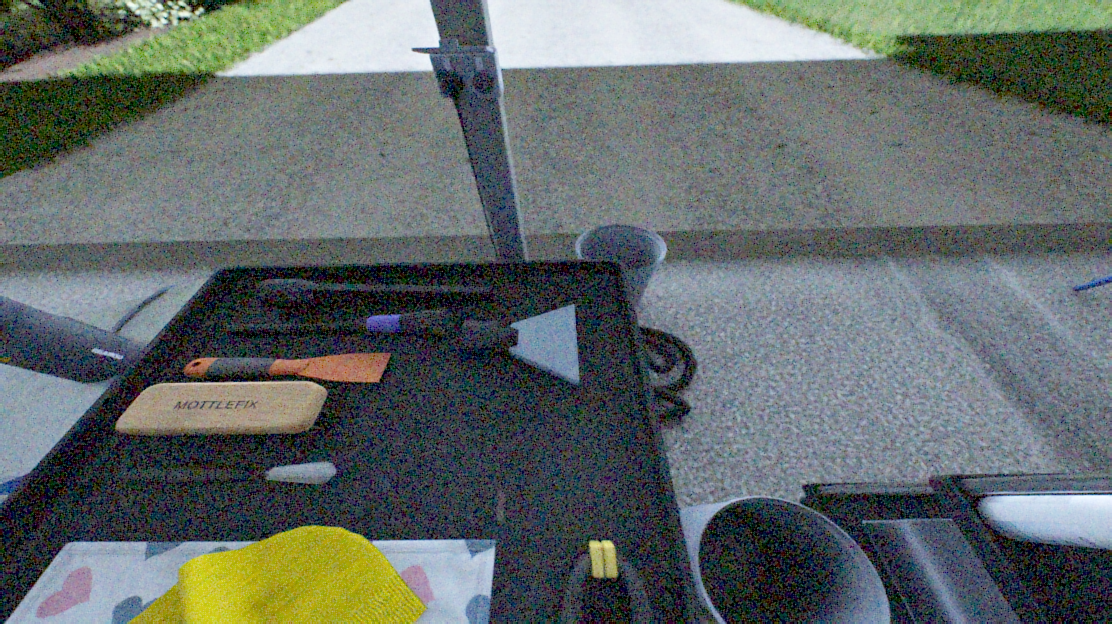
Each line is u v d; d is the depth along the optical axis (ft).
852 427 3.609
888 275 5.053
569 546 0.783
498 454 0.919
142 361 1.042
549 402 1.013
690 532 2.359
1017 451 3.417
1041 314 4.522
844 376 3.998
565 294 1.296
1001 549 1.678
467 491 0.862
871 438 3.531
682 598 0.679
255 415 0.871
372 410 1.009
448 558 0.771
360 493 0.864
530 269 1.318
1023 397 3.782
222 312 1.274
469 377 1.073
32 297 5.156
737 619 2.374
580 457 0.909
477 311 1.250
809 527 2.303
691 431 3.620
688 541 2.308
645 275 3.881
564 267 1.308
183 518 0.837
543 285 1.329
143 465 0.921
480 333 1.031
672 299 4.841
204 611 0.657
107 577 0.762
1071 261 5.158
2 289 5.286
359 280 1.364
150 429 0.855
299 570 0.755
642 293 4.383
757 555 2.909
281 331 1.171
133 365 1.022
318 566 0.760
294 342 1.177
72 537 0.816
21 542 0.800
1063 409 3.684
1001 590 1.591
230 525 0.825
